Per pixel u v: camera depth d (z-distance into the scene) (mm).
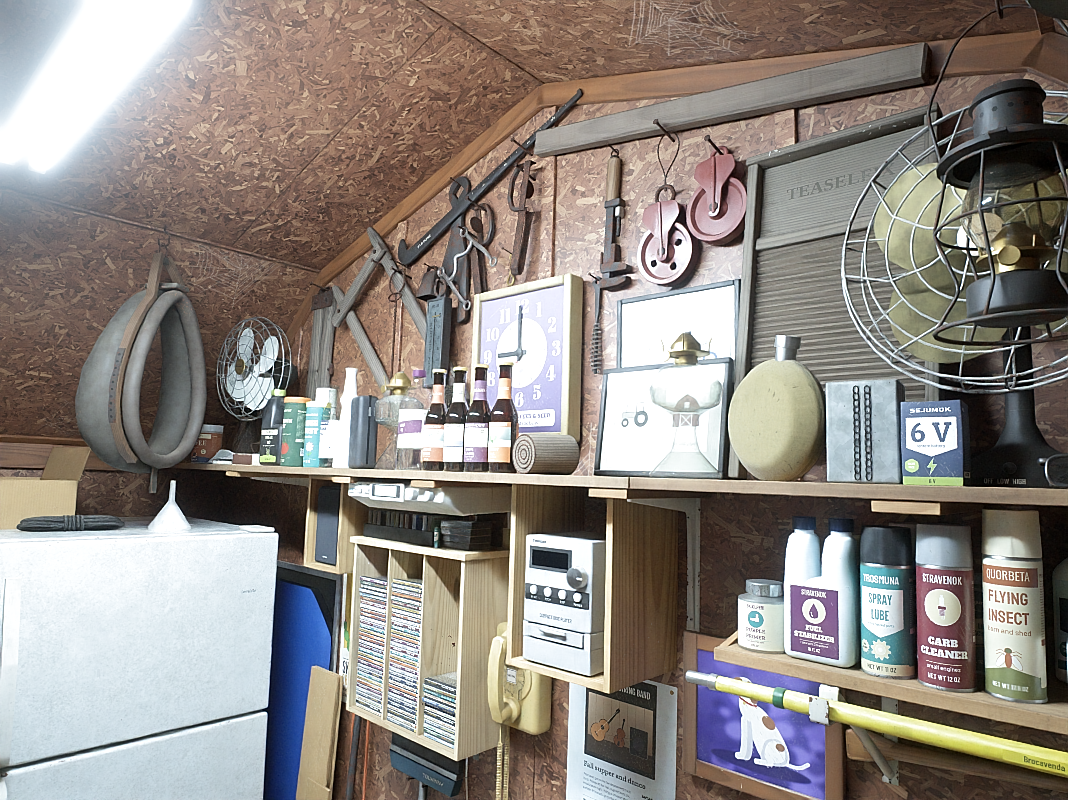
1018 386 891
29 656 1628
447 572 1714
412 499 1526
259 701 2044
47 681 1652
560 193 1704
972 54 1090
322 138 1817
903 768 1071
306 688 2207
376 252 2121
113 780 1744
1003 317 642
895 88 1166
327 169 1939
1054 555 969
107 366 1805
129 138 1687
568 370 1549
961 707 796
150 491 1940
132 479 2591
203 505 2783
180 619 1891
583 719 1496
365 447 1697
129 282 2125
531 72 1714
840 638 912
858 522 1156
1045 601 971
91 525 1936
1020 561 793
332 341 2343
